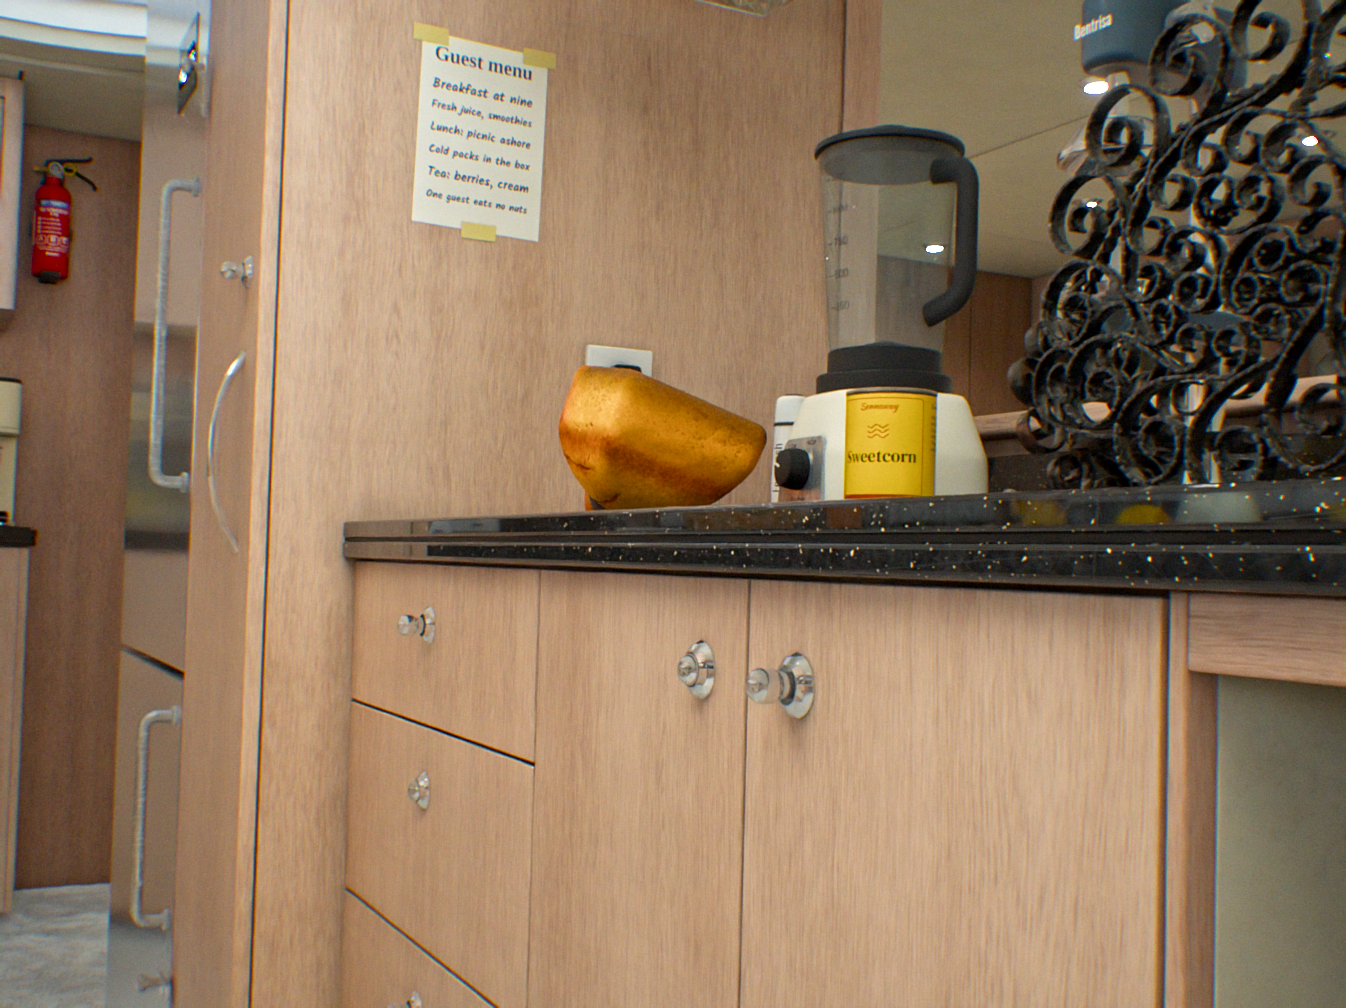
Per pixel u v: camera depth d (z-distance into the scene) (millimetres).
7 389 3299
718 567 803
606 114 1659
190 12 1942
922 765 659
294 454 1482
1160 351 692
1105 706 560
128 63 3162
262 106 1495
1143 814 541
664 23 1697
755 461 1157
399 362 1537
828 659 729
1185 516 510
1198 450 671
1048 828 585
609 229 1657
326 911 1487
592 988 957
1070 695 577
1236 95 791
